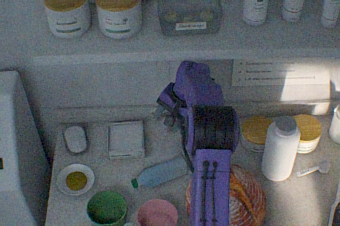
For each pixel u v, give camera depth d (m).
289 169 1.501
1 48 1.477
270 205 1.480
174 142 1.640
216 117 0.926
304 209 1.467
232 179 1.407
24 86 1.595
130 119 1.692
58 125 1.734
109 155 1.583
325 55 1.250
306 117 1.612
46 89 1.607
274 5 1.344
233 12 1.326
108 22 1.233
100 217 1.461
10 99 1.368
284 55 1.249
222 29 1.283
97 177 1.558
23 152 1.452
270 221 1.446
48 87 1.601
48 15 1.244
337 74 1.584
